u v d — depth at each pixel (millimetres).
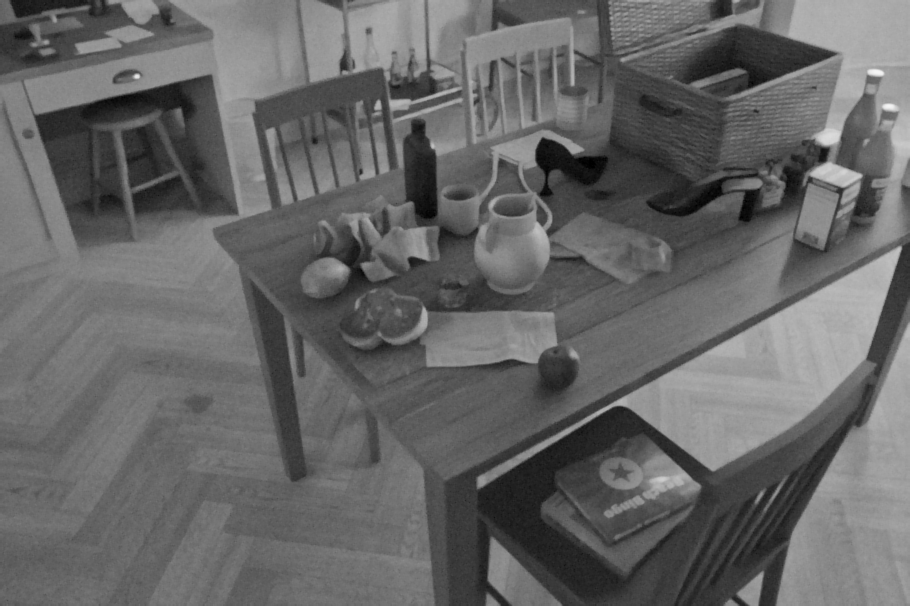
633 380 1402
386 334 1436
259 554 2043
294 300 1603
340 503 2167
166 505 2172
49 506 2176
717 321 1526
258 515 2140
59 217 2942
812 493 1413
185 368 2615
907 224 1787
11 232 2880
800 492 1419
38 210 2896
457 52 4257
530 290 1612
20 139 2744
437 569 1484
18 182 2814
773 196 1817
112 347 2706
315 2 3688
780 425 2366
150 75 2886
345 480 2230
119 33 2900
